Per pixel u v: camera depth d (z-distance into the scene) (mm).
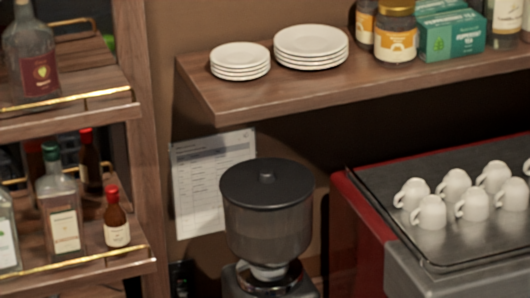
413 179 2209
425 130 2490
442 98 2463
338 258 2400
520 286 2036
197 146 2294
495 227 2141
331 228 2406
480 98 2501
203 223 2396
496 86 2500
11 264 2083
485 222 2158
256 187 2039
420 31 2097
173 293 2456
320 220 2511
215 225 2410
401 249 2089
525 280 2033
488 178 2242
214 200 2377
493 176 2235
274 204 1992
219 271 2480
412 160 2381
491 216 2176
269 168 2065
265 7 2193
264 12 2198
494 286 2012
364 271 2255
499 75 2488
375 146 2462
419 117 2466
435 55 2102
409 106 2441
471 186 2279
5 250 2063
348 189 2290
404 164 2367
